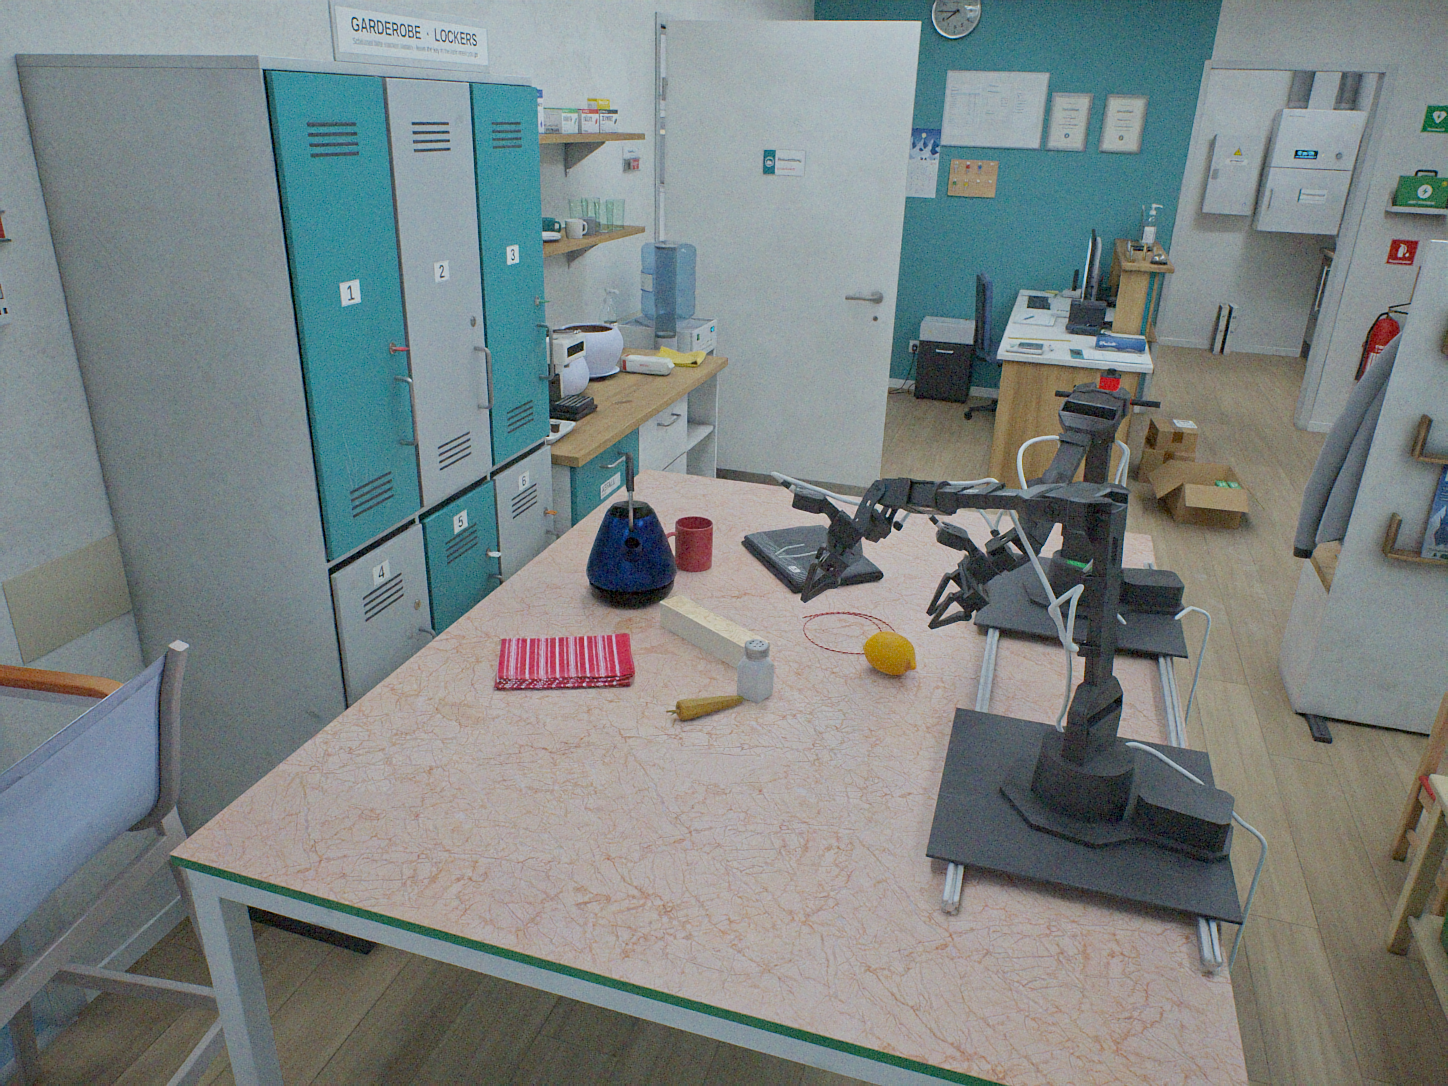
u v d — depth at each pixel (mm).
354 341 1872
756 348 4615
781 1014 1117
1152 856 1335
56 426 1894
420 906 1252
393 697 1691
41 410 1860
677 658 1839
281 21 2273
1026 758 1518
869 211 4249
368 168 1837
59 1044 2052
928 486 1494
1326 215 7975
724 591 2101
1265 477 5638
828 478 4737
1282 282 8522
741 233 4446
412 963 2280
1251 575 4394
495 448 2424
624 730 1621
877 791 1493
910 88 4031
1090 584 1317
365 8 1789
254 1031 1455
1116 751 1411
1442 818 2233
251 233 1695
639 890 1289
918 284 6966
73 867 1400
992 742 1571
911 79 4018
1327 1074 2072
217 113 1632
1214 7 5885
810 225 4343
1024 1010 1131
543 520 2724
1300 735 3241
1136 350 4962
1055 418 4936
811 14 6493
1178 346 8931
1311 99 7996
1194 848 1338
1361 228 6059
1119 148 6295
